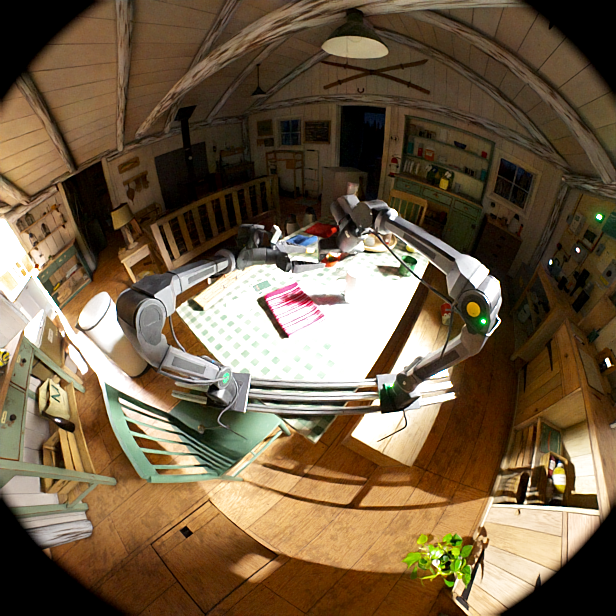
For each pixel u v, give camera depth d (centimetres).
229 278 95.2
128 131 164.4
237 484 84.5
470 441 92.6
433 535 48.0
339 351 70.4
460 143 168.1
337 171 237.7
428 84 141.6
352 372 64.6
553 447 40.1
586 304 61.2
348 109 268.8
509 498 40.6
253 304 85.9
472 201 196.9
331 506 76.6
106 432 84.2
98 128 105.3
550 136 66.2
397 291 91.6
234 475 75.2
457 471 79.1
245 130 374.0
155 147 247.7
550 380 66.0
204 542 47.6
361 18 22.6
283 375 64.0
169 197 334.5
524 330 143.1
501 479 57.0
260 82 231.2
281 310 82.2
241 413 80.1
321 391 60.2
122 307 22.6
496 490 52.6
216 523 60.8
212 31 67.2
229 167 376.4
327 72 203.4
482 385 122.5
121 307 22.7
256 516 69.5
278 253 55.9
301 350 70.8
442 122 174.4
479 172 180.3
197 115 255.4
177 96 94.3
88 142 110.8
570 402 40.5
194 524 56.1
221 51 48.5
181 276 31.2
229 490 80.6
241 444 69.9
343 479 89.6
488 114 118.4
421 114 185.2
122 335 110.0
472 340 26.7
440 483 76.3
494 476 64.9
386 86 179.9
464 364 139.2
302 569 41.5
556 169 88.9
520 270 177.9
